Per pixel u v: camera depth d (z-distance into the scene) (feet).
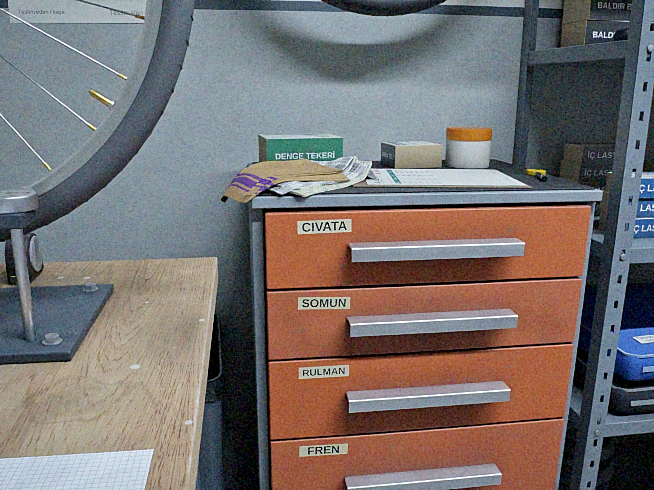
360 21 4.426
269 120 4.523
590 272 5.241
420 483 3.617
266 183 3.201
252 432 5.191
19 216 1.914
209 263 3.103
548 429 3.780
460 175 3.797
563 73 4.740
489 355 3.577
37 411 1.672
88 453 1.477
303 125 4.568
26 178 4.388
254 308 3.374
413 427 3.635
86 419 1.635
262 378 3.491
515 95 4.733
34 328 2.043
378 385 3.526
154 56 2.058
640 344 3.938
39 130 4.314
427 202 3.287
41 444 1.516
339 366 3.457
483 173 3.894
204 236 4.685
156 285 2.755
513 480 3.847
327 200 3.207
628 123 3.368
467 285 3.437
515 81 4.704
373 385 3.522
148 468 1.422
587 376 3.866
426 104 4.655
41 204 2.126
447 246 3.237
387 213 3.258
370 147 4.683
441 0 3.967
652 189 3.724
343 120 4.599
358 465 3.652
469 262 3.401
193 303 2.528
